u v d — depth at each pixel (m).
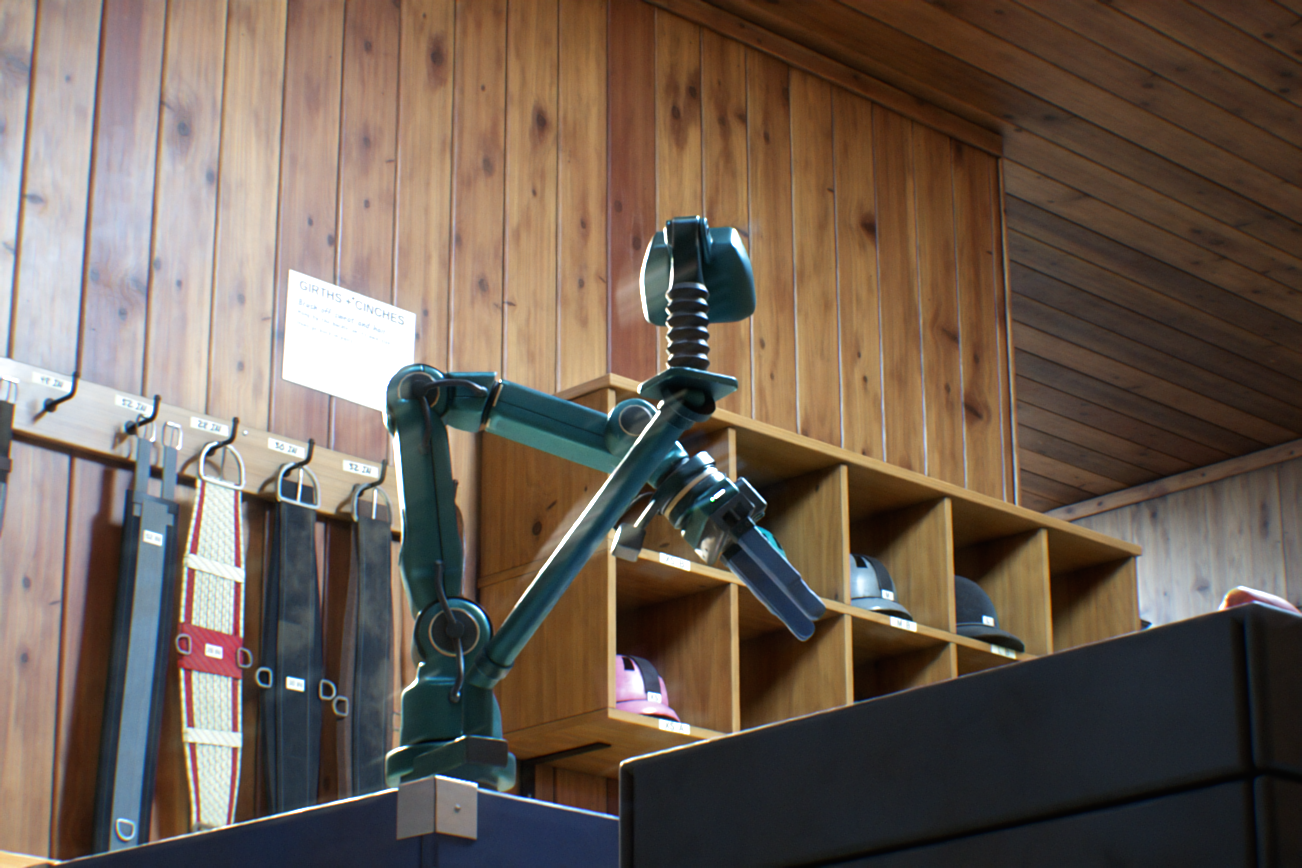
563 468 5.126
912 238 6.360
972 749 1.777
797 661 5.438
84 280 4.784
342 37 5.324
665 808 1.962
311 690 4.814
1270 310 7.686
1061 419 8.474
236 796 4.669
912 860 1.792
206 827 4.600
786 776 1.887
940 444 6.251
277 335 5.043
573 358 5.538
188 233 4.959
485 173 5.495
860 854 1.831
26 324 4.677
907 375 6.230
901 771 1.816
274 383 5.013
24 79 4.792
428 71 5.456
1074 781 1.714
